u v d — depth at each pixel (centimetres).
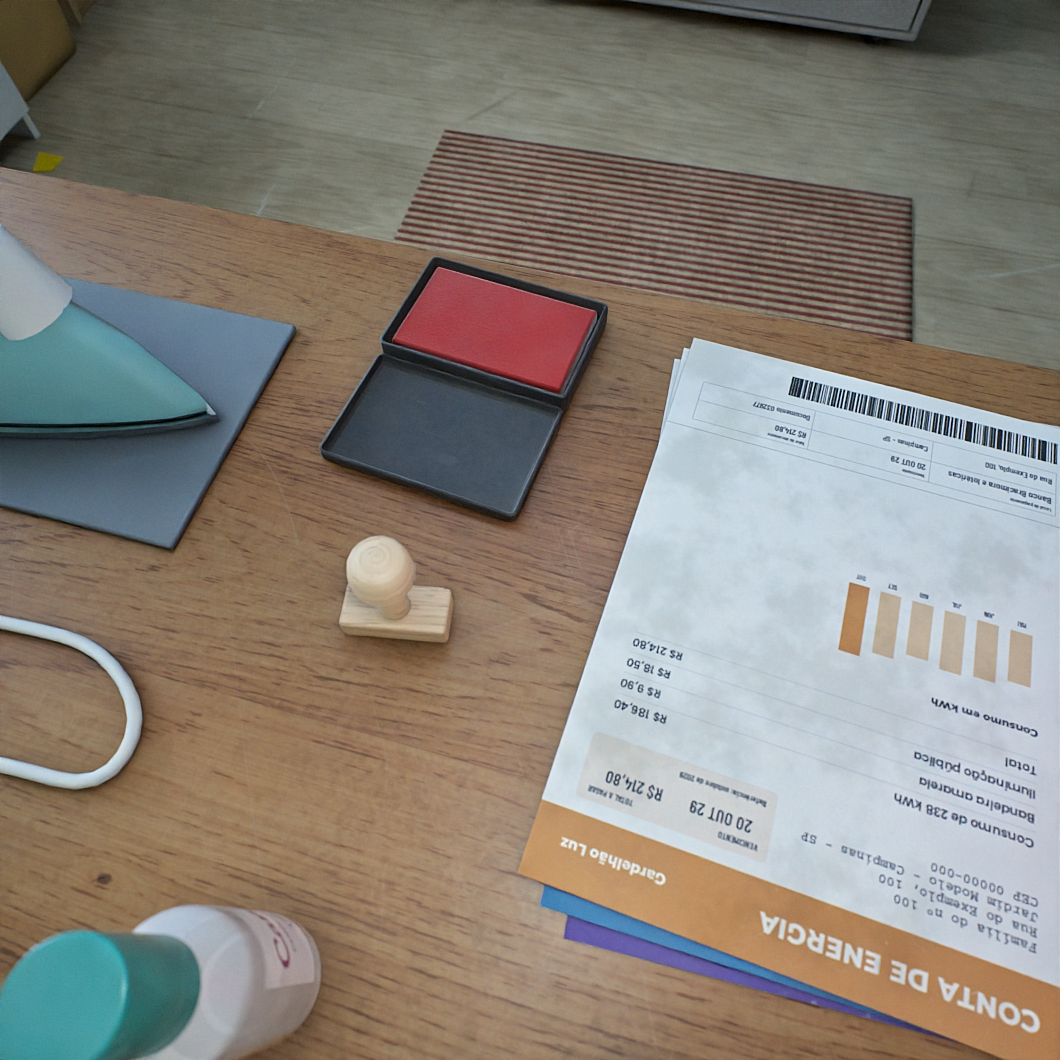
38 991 16.5
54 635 34.7
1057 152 188.7
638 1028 28.0
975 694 33.6
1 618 35.1
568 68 206.0
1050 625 35.1
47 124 194.9
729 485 38.8
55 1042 16.1
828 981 28.4
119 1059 17.2
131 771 32.4
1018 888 29.9
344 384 42.3
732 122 194.7
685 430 40.4
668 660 34.3
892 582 36.2
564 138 191.8
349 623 33.7
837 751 32.4
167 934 20.6
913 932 29.2
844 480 38.9
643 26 215.6
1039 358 157.2
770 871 30.2
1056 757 32.3
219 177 184.9
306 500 38.7
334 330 44.2
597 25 215.9
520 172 184.7
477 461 39.5
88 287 45.2
